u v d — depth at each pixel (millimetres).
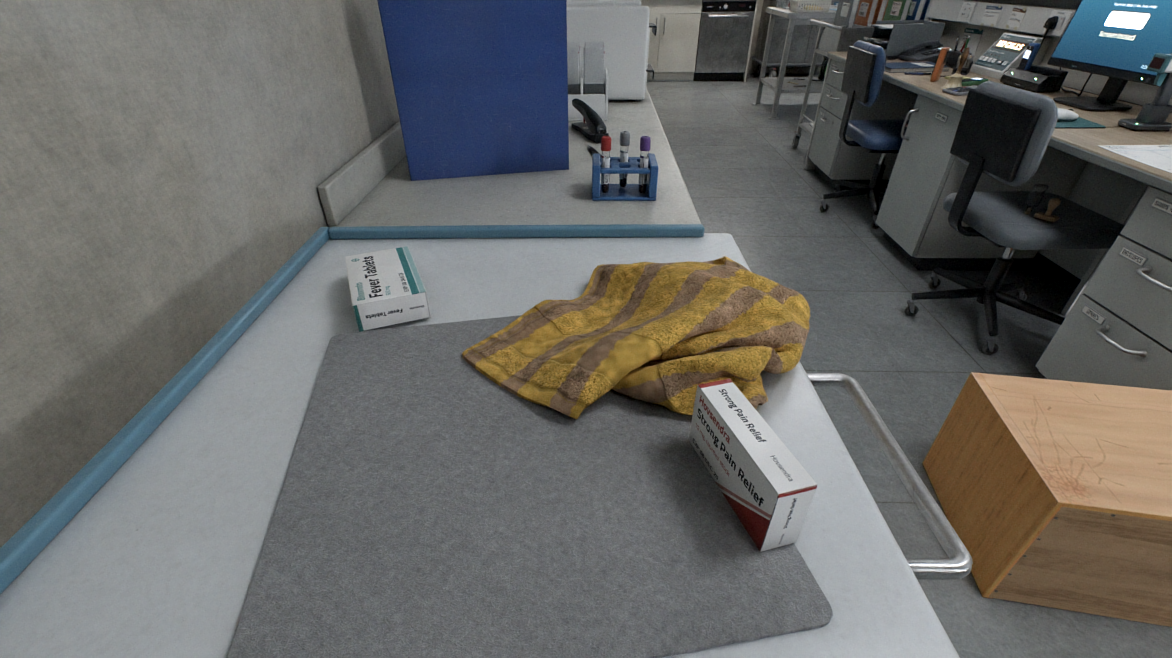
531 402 373
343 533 289
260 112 649
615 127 1273
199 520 300
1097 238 1807
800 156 4132
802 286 2491
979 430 1348
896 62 2918
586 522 293
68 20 416
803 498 257
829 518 296
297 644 242
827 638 244
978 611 1248
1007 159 1743
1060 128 1831
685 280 433
